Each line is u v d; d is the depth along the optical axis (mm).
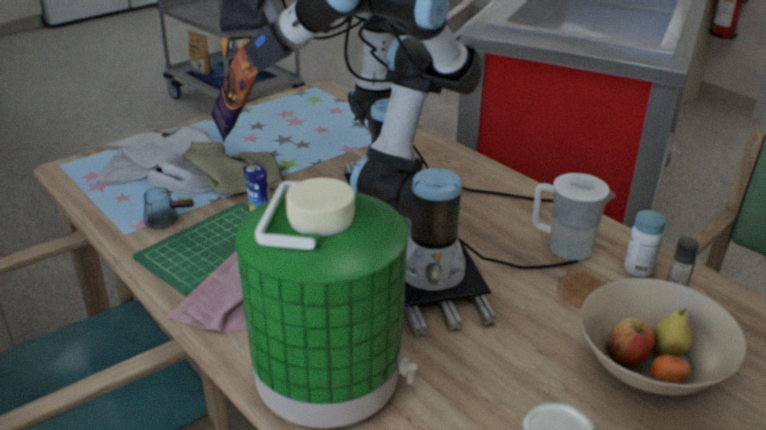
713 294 1458
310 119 2118
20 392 1609
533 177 2511
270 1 1208
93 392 1341
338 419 1133
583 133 2359
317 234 1016
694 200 3282
